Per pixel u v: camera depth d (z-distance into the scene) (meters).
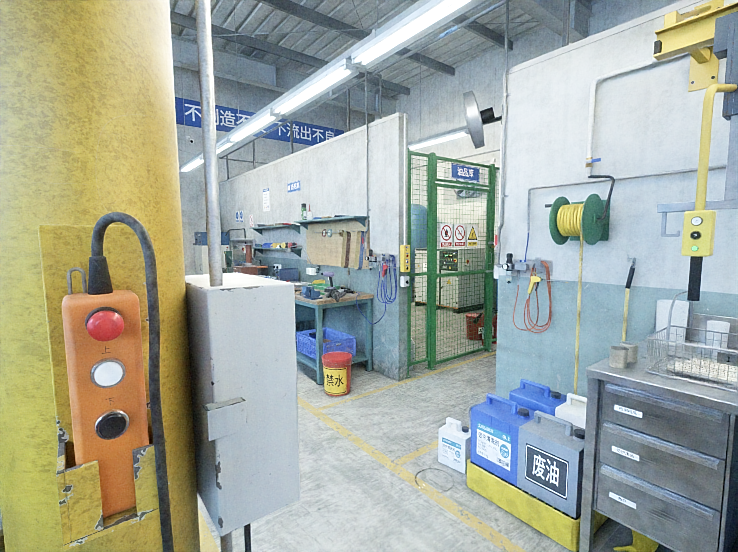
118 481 0.384
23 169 0.388
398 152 3.603
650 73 2.032
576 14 5.751
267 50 6.945
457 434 2.351
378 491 2.158
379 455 2.516
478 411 2.121
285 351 0.557
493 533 1.844
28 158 0.387
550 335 2.561
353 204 4.225
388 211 3.771
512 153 2.688
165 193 0.486
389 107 9.410
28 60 0.380
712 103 1.131
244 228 6.851
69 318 0.351
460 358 4.525
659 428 1.374
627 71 2.075
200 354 0.533
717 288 1.879
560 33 5.643
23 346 0.405
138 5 0.441
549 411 2.167
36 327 0.404
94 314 0.343
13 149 0.385
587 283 2.354
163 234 0.483
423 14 2.077
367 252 4.052
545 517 1.822
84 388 0.361
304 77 7.964
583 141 2.317
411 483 2.225
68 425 0.400
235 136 4.423
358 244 4.112
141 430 0.394
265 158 8.456
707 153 1.145
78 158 0.404
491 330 4.821
